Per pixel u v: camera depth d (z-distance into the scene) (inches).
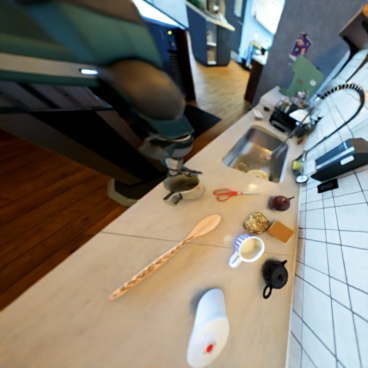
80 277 9.22
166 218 13.59
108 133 18.23
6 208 25.76
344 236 13.29
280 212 21.42
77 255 9.68
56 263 24.91
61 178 31.80
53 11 3.00
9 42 6.66
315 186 23.18
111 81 4.26
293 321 13.31
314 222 18.41
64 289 8.68
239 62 164.48
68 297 8.58
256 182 22.73
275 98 49.32
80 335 8.07
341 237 13.53
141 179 31.05
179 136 7.51
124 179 27.40
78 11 3.03
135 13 3.73
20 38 6.82
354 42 40.94
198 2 81.68
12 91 10.90
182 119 7.26
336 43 58.85
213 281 12.50
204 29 90.38
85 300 8.81
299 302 13.84
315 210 19.62
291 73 72.66
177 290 11.06
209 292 11.31
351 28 34.05
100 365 7.84
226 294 12.41
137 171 28.05
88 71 9.09
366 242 11.22
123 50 3.95
